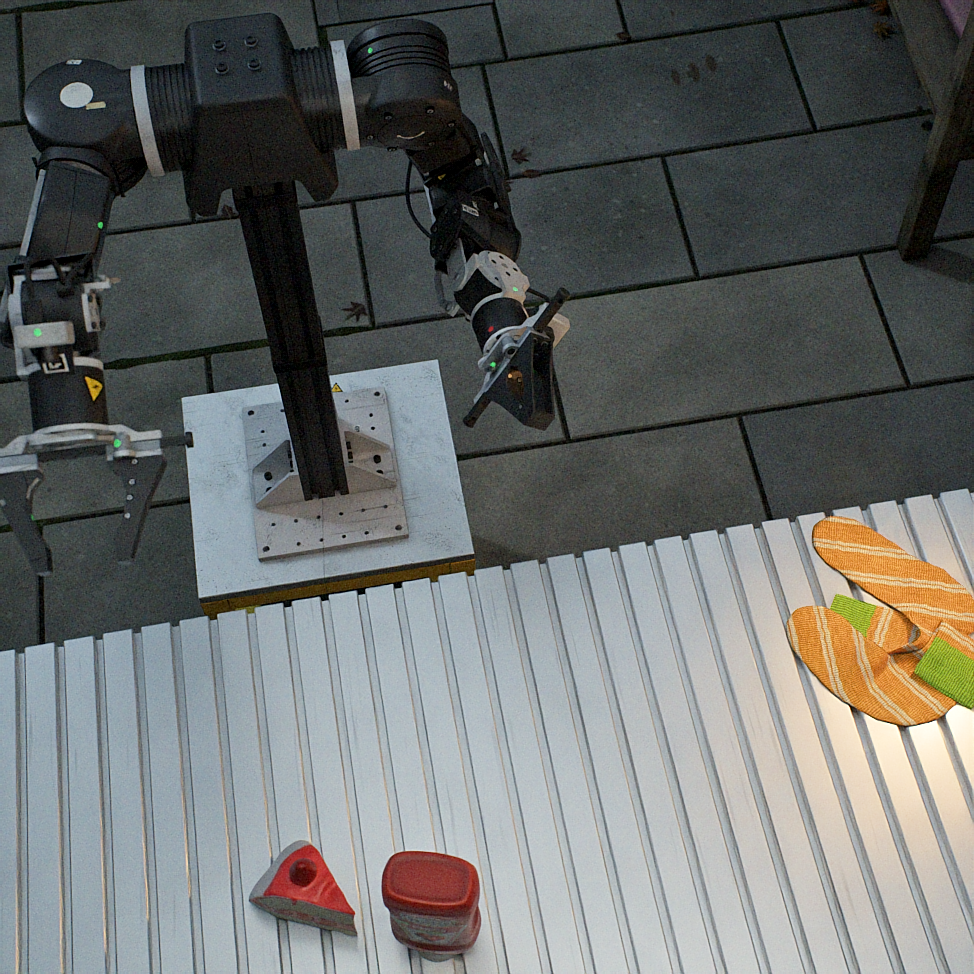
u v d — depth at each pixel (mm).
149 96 1538
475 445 2772
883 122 3136
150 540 2686
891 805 1582
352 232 3023
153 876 1569
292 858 1498
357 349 2883
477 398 1615
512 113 3172
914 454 2744
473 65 3247
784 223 3013
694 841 1564
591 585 1709
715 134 3132
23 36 3299
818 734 1620
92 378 1244
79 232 1498
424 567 2135
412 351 2879
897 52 3230
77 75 1552
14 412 2826
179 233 3028
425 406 2246
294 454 2060
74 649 1683
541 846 1563
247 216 1674
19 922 1544
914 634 1669
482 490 2724
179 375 2861
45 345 1176
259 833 1576
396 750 1617
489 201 1738
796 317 2900
